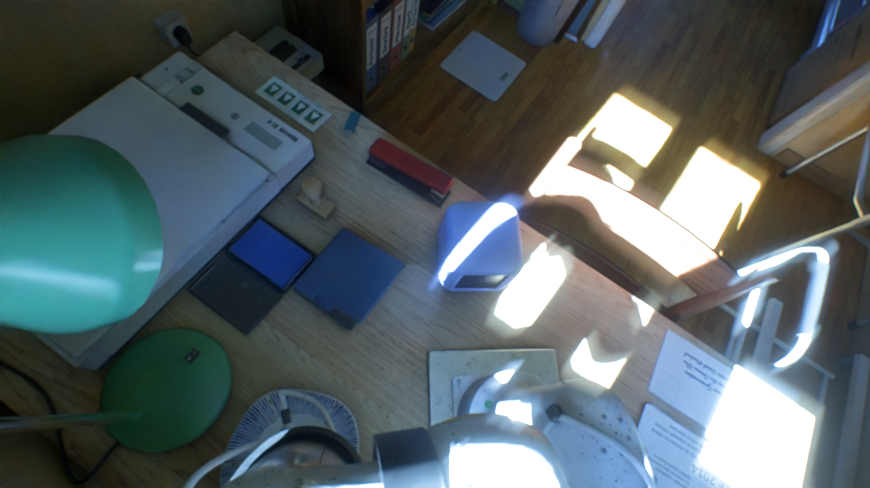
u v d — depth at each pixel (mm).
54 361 513
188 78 637
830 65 1810
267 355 555
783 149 1888
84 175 228
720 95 2043
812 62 1983
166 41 1118
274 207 637
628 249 1612
